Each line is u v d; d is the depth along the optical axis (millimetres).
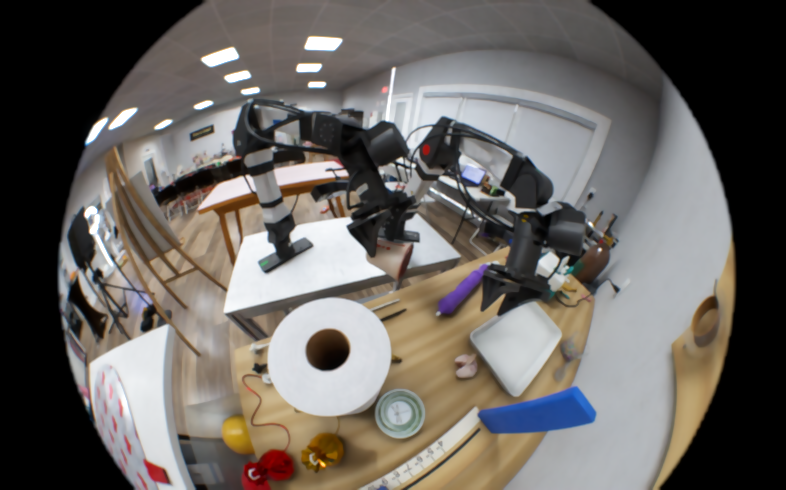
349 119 237
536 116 1283
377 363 151
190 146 2265
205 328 945
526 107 1313
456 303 461
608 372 222
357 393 130
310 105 5041
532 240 234
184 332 846
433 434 264
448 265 670
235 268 460
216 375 755
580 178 1187
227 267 1417
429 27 866
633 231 532
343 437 243
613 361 230
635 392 98
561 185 1446
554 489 83
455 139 275
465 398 320
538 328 469
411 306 480
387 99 3309
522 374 360
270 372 125
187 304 1016
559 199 1529
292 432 227
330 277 497
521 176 209
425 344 405
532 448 225
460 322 462
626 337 232
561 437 195
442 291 534
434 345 406
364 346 161
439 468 208
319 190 302
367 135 235
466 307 502
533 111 1274
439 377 351
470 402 314
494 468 206
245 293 406
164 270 1159
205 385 674
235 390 743
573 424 109
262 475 111
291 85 3433
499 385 343
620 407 112
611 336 311
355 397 127
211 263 1409
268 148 302
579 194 1269
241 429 477
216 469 278
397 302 483
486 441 244
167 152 1613
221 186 1114
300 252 548
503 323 471
